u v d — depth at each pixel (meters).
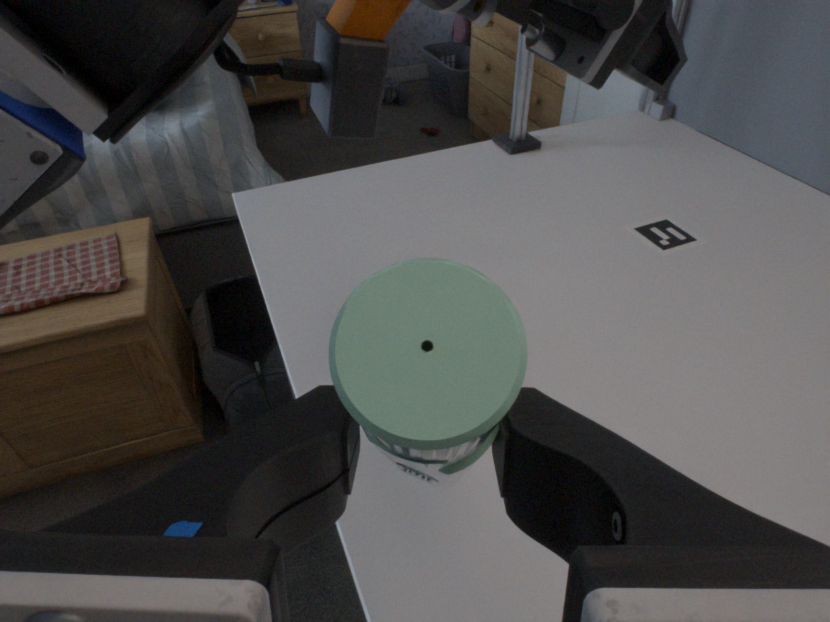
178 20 0.182
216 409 1.476
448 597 0.364
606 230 0.703
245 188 1.463
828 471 0.426
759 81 0.807
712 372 0.510
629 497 0.082
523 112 0.867
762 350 0.530
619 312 0.580
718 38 0.850
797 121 0.770
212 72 1.697
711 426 0.463
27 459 1.247
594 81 0.193
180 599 0.052
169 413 1.301
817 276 0.617
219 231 1.588
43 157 0.182
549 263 0.651
